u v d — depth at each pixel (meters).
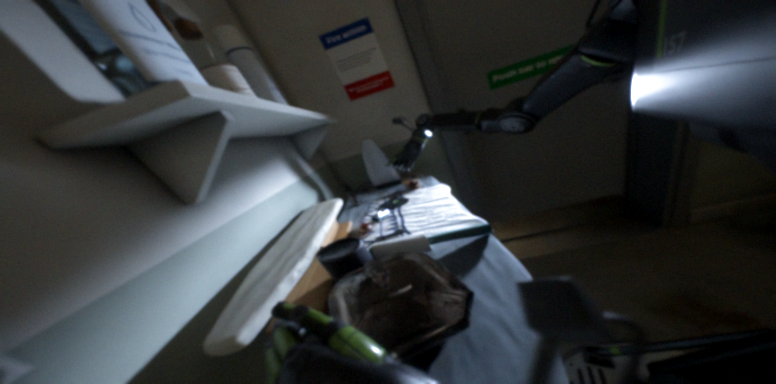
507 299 0.276
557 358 0.090
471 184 1.132
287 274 0.312
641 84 0.248
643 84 0.244
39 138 0.224
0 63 0.224
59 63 0.269
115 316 0.224
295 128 0.662
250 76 0.486
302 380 0.136
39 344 0.179
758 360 0.393
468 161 1.087
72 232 0.221
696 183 1.136
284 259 0.362
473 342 0.239
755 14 0.123
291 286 0.302
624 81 1.088
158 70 0.241
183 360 0.258
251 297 0.282
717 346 0.433
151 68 0.237
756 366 0.400
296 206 0.643
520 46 1.024
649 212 1.297
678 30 0.180
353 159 1.093
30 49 0.250
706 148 1.049
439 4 0.955
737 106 0.144
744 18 0.129
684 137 1.020
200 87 0.220
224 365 0.296
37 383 0.171
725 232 1.123
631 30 0.297
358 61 0.893
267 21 0.837
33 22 0.263
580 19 0.975
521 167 1.306
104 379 0.201
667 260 1.072
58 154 0.235
